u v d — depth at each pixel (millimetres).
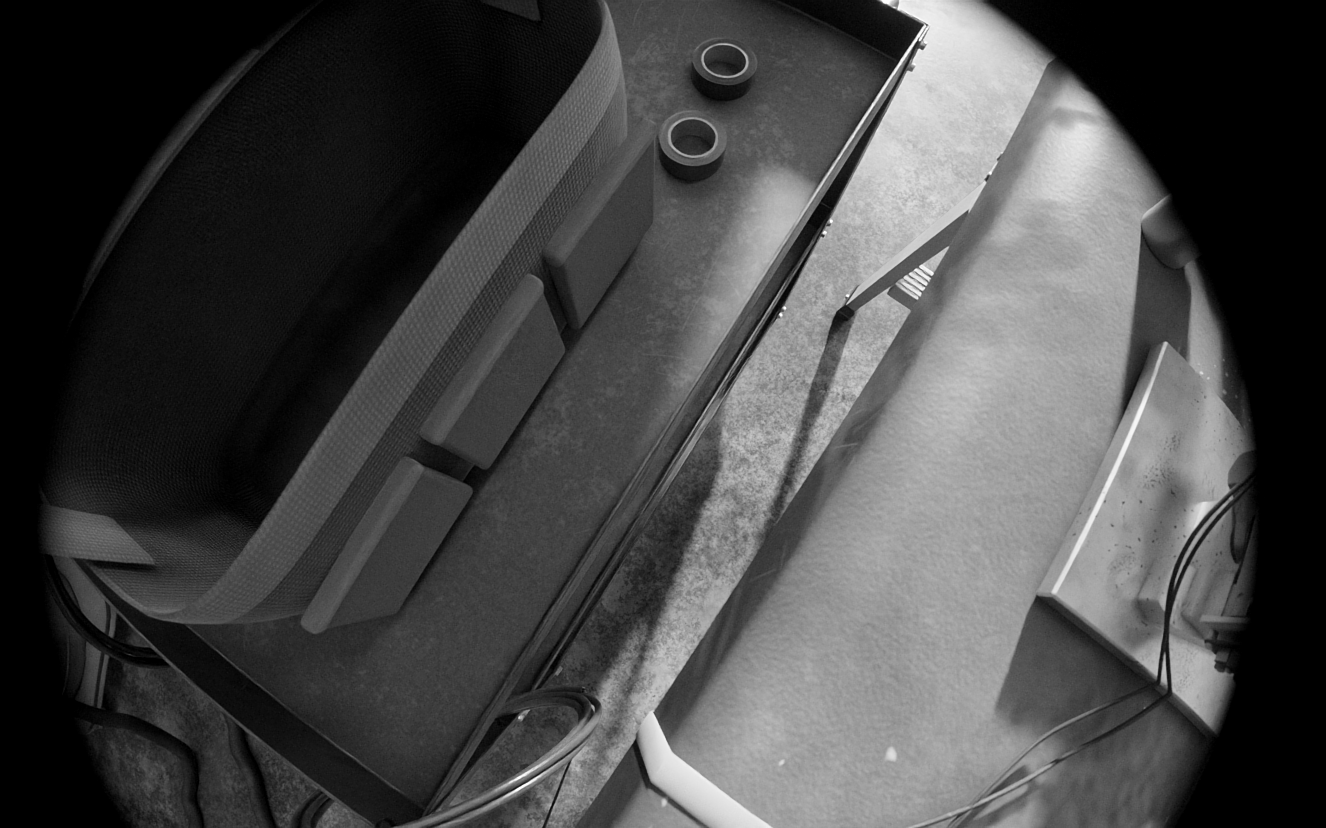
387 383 243
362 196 398
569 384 421
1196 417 262
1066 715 265
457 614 405
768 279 413
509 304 293
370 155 381
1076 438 277
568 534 410
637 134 303
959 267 320
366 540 282
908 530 274
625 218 349
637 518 651
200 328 337
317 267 399
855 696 268
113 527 254
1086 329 285
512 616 405
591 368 422
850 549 277
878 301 1080
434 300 241
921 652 269
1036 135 321
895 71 392
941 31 1149
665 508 1044
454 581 407
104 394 287
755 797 265
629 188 326
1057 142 302
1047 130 307
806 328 1075
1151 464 260
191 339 335
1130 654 251
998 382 282
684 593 1029
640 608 1027
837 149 439
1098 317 286
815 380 1065
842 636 272
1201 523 212
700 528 1040
